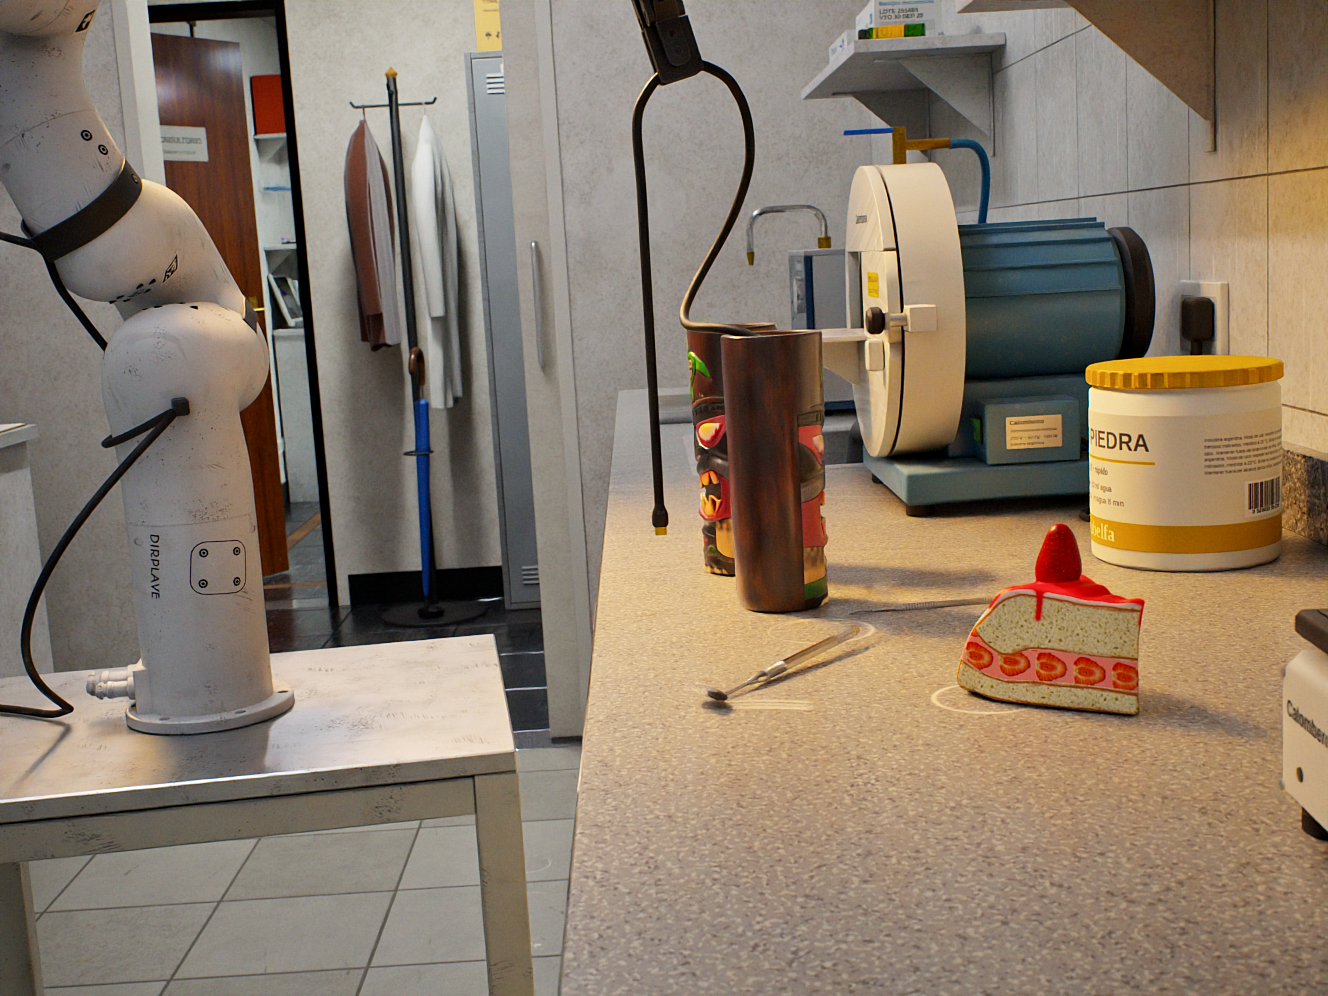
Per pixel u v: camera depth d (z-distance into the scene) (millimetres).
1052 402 1500
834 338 1613
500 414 5056
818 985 573
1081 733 842
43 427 3700
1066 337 1552
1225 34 1479
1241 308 1480
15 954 1394
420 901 2958
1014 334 1548
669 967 595
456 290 5255
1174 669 953
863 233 1594
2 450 3232
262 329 6128
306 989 2623
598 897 663
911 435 1545
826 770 806
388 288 5141
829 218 3670
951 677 963
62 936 2892
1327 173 1281
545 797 3490
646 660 1044
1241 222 1467
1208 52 1510
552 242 3658
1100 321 1545
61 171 1141
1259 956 576
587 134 3629
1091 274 1542
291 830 1087
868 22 2522
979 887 651
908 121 2939
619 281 3680
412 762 1092
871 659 1014
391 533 5576
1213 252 1542
